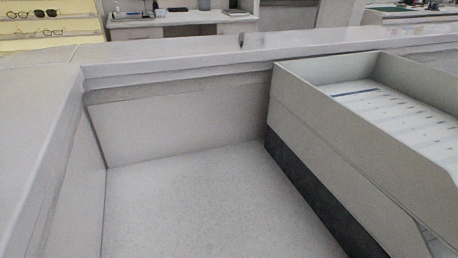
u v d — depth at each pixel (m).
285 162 0.459
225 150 0.528
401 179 0.244
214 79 0.444
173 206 0.403
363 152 0.282
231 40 0.473
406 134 0.354
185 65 0.393
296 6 3.888
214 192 0.429
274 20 3.897
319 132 0.348
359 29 0.578
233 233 0.364
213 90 0.456
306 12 4.001
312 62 0.456
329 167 0.342
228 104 0.485
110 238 0.354
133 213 0.390
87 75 0.354
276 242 0.353
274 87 0.443
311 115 0.358
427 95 0.433
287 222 0.381
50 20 1.801
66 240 0.238
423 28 0.599
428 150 0.323
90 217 0.322
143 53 0.395
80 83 0.327
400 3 2.739
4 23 1.725
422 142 0.338
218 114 0.491
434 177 0.214
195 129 0.493
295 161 0.425
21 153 0.183
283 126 0.440
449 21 0.688
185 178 0.457
